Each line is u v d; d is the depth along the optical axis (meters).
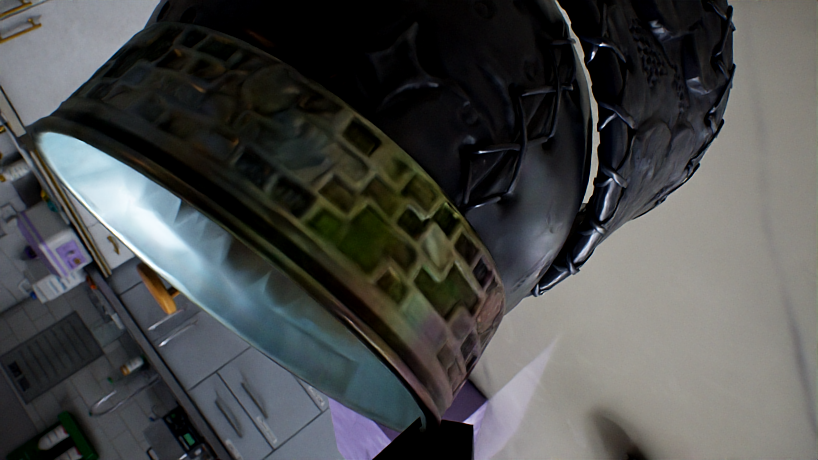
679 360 0.297
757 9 0.186
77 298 3.911
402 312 0.095
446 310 0.101
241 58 0.096
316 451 3.126
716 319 0.265
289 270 0.086
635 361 0.323
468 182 0.099
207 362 3.250
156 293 0.644
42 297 3.491
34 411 3.603
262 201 0.088
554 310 0.356
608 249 0.293
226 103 0.092
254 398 3.201
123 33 2.323
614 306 0.313
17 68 2.144
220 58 0.097
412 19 0.098
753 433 0.285
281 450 3.109
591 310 0.329
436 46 0.098
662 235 0.263
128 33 2.337
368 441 0.537
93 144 0.091
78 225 2.914
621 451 0.382
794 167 0.203
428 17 0.099
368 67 0.096
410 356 0.097
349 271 0.090
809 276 0.220
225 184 0.088
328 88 0.095
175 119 0.092
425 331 0.099
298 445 3.129
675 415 0.322
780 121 0.199
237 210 0.087
